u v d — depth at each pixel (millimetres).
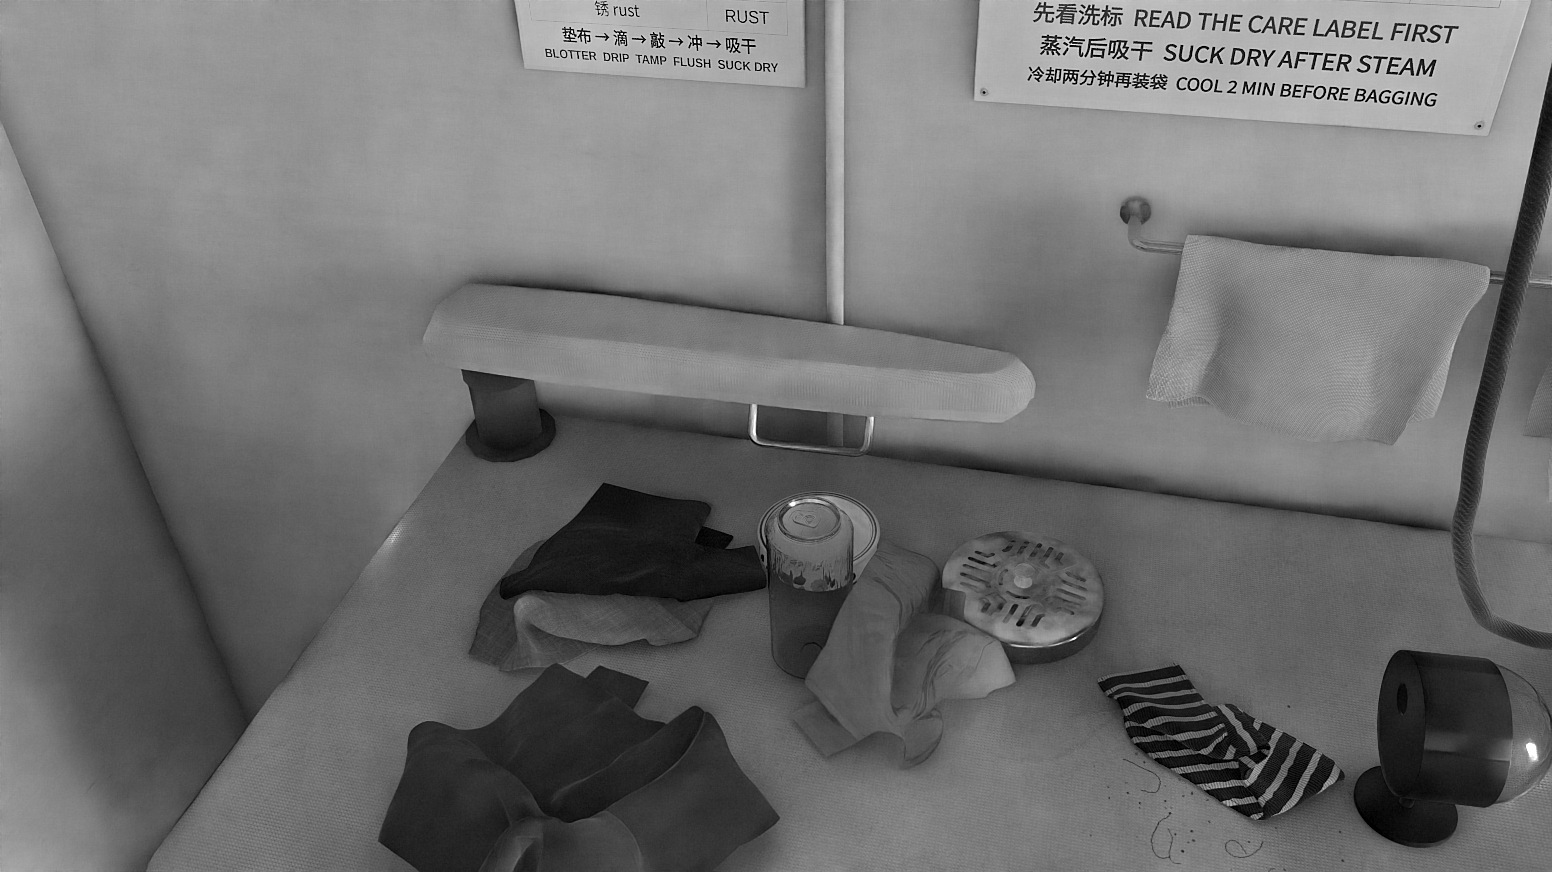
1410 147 1127
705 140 1293
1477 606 1031
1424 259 1113
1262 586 1235
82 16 1390
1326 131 1137
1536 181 797
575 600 1233
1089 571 1209
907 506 1345
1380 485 1335
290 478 1748
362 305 1534
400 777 1081
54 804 1725
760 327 1314
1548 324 1190
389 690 1160
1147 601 1223
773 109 1255
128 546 1803
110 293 1626
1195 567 1259
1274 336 1163
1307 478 1352
